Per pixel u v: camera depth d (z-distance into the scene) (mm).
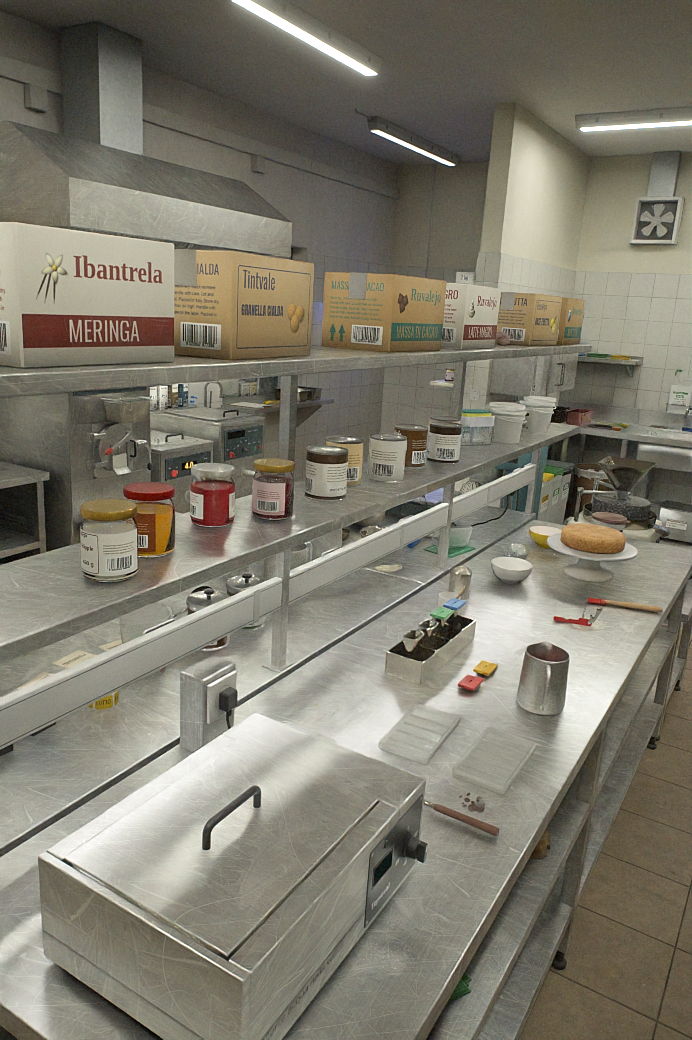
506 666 2014
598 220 6860
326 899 975
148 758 1535
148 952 913
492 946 1564
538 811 1432
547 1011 2060
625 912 2422
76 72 4235
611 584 2687
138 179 3932
